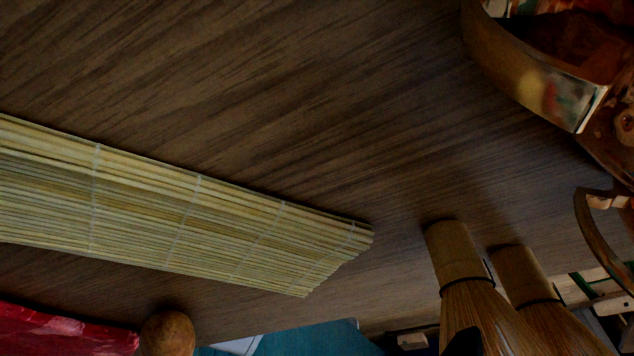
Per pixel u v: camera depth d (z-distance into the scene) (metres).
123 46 0.125
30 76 0.134
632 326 1.301
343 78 0.137
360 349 3.013
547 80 0.056
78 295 0.296
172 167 0.169
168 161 0.171
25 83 0.136
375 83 0.139
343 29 0.122
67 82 0.136
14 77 0.134
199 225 0.204
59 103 0.144
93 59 0.129
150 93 0.141
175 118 0.151
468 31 0.079
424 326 3.444
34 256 0.243
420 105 0.148
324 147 0.166
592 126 0.076
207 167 0.175
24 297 0.297
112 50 0.126
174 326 0.284
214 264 0.237
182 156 0.169
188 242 0.218
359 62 0.132
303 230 0.202
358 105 0.147
